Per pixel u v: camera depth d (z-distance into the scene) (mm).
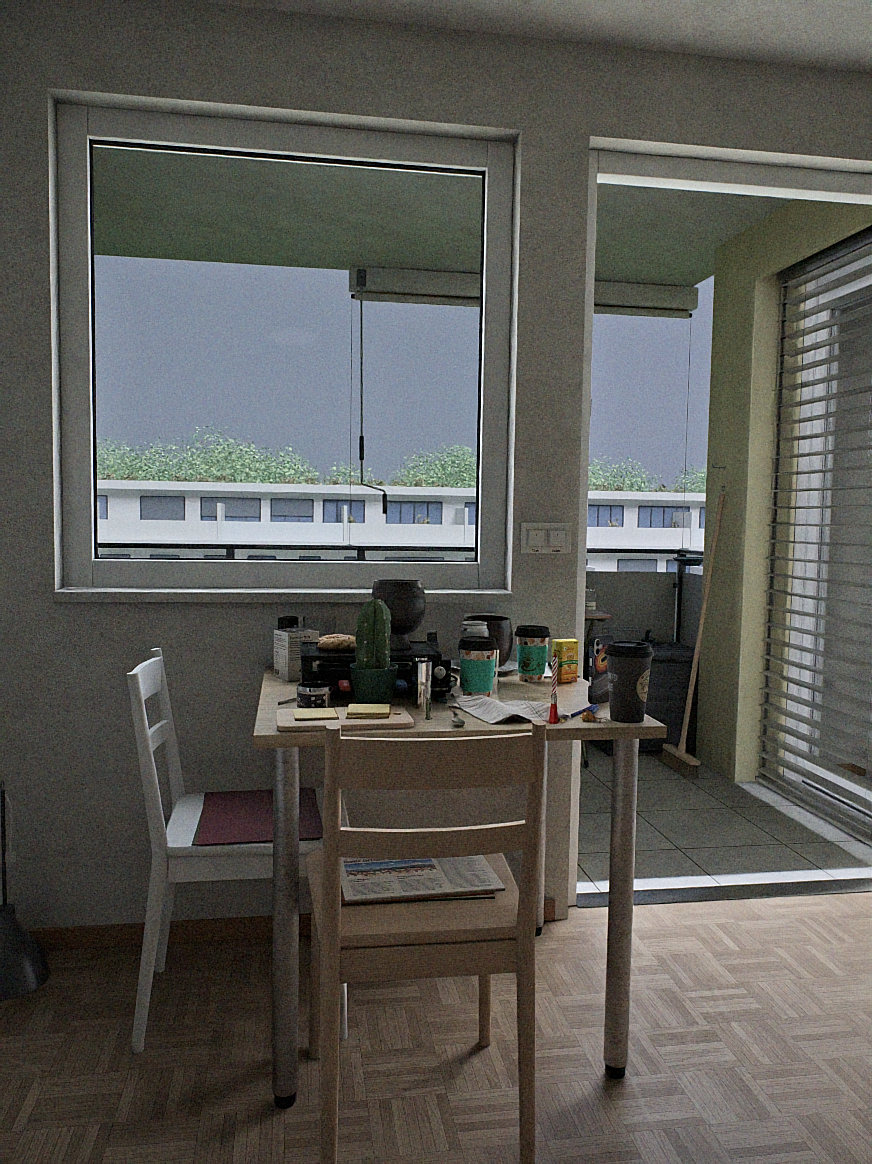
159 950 2222
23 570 2256
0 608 2254
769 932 2502
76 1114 1699
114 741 2324
